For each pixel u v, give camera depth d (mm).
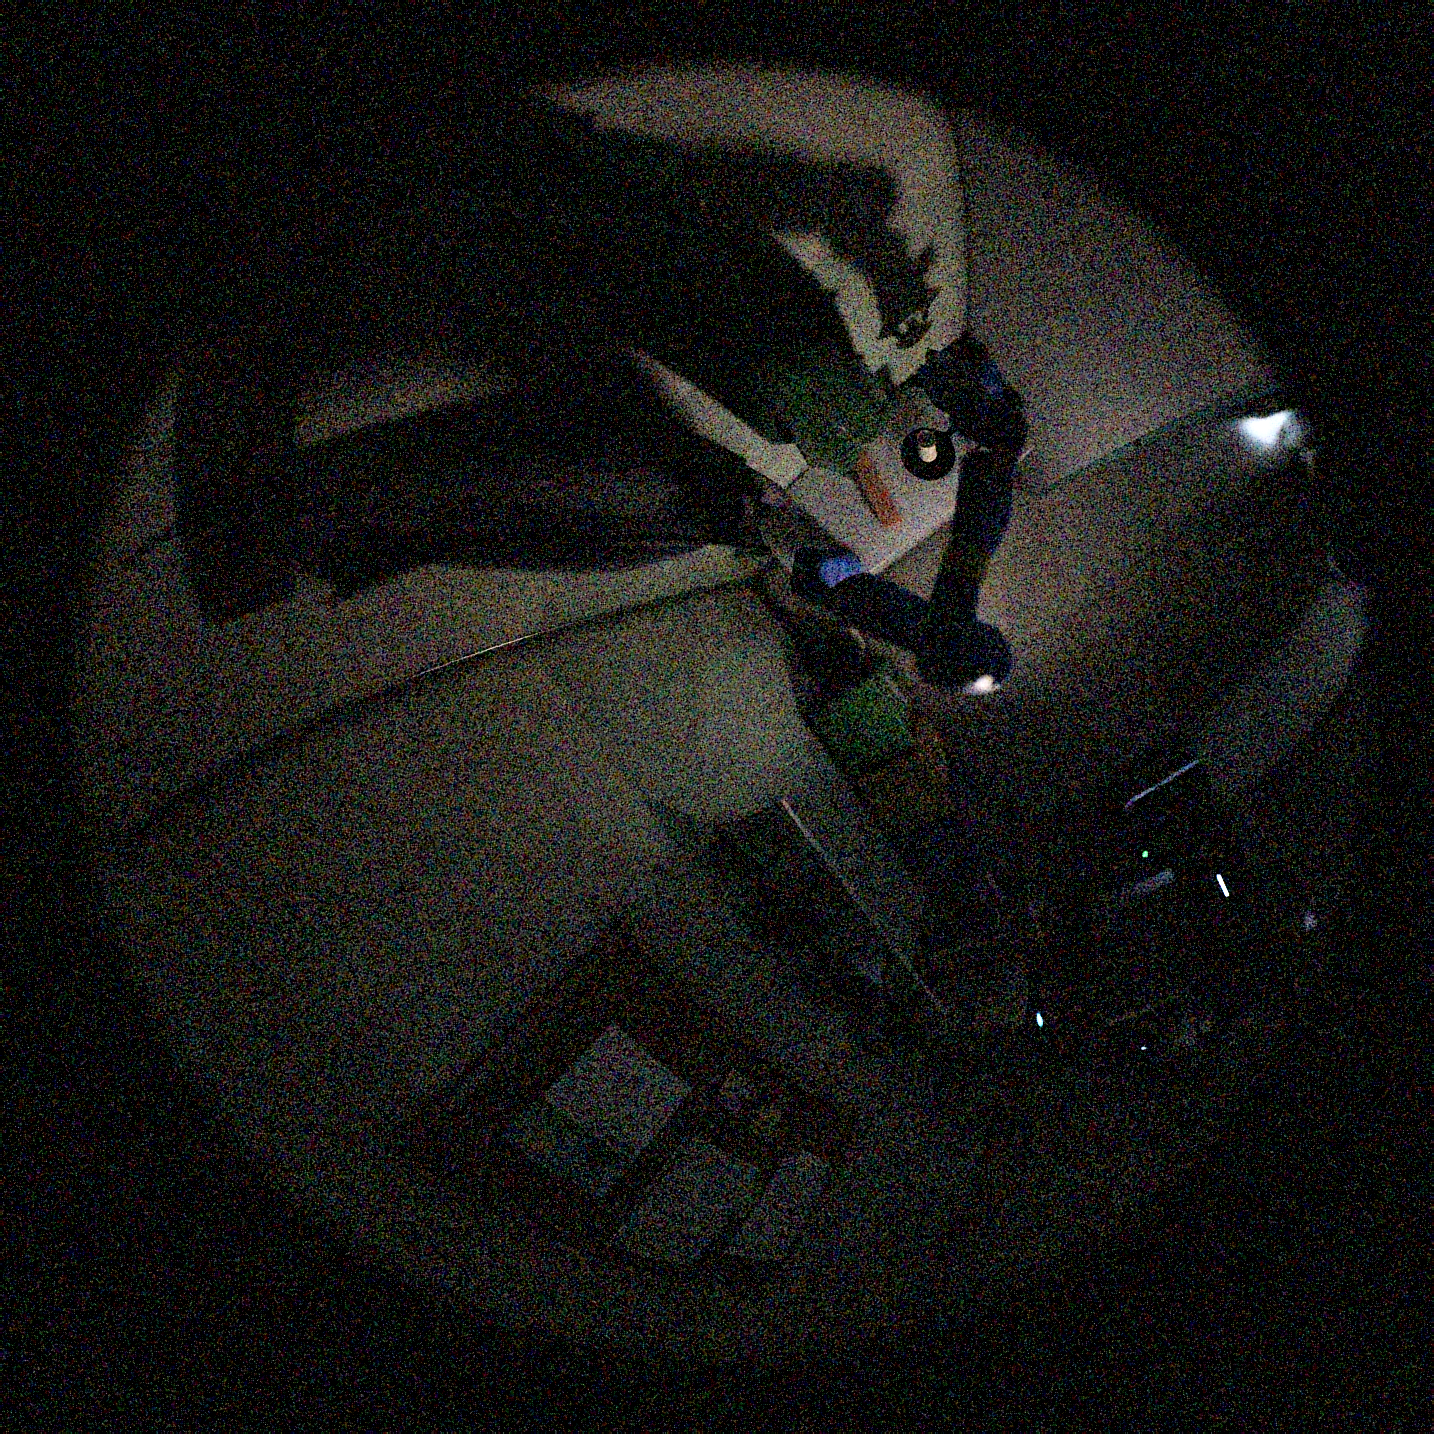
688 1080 516
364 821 427
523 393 283
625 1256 198
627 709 900
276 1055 136
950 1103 869
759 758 1133
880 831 1404
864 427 451
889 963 803
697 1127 461
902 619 505
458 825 535
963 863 1257
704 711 1076
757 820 823
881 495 839
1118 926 1017
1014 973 866
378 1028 288
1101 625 1076
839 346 275
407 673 542
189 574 77
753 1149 475
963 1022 846
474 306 159
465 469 231
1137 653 1014
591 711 829
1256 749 666
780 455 767
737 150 86
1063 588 1120
